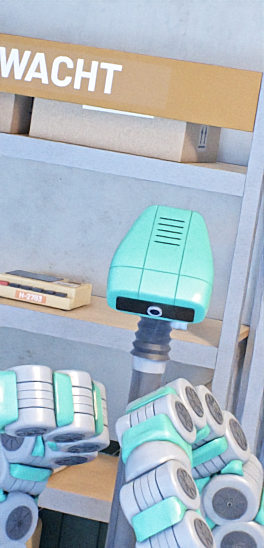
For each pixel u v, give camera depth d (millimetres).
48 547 3700
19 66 3198
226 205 3507
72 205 3611
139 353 2491
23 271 3435
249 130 3074
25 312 3236
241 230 3091
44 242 3638
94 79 3155
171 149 3169
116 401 3620
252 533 2308
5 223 3662
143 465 2034
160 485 1997
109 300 2438
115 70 3141
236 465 2290
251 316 3512
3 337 3687
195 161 3268
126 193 3571
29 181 3636
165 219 2521
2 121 3264
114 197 3580
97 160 3164
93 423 2288
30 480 2489
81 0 3564
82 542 3674
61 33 3584
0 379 2223
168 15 3508
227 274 3520
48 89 3185
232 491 2291
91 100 3161
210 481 2300
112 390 3621
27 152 3205
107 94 3150
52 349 3655
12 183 3649
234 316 3110
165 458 2035
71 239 3619
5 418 2206
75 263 3621
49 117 3259
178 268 2428
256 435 3130
